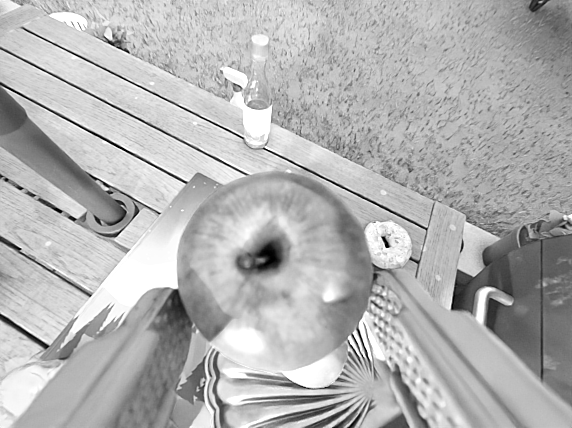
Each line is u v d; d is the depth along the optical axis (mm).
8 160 441
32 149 255
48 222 403
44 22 609
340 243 66
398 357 70
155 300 75
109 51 592
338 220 69
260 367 67
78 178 317
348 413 322
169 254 403
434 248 468
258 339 60
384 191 512
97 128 494
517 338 365
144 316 68
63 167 292
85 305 357
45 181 432
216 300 62
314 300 61
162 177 464
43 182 431
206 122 534
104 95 532
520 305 386
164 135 506
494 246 883
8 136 233
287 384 328
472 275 894
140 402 59
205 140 513
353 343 357
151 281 382
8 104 221
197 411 321
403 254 423
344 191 500
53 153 275
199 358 347
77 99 519
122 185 447
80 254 387
